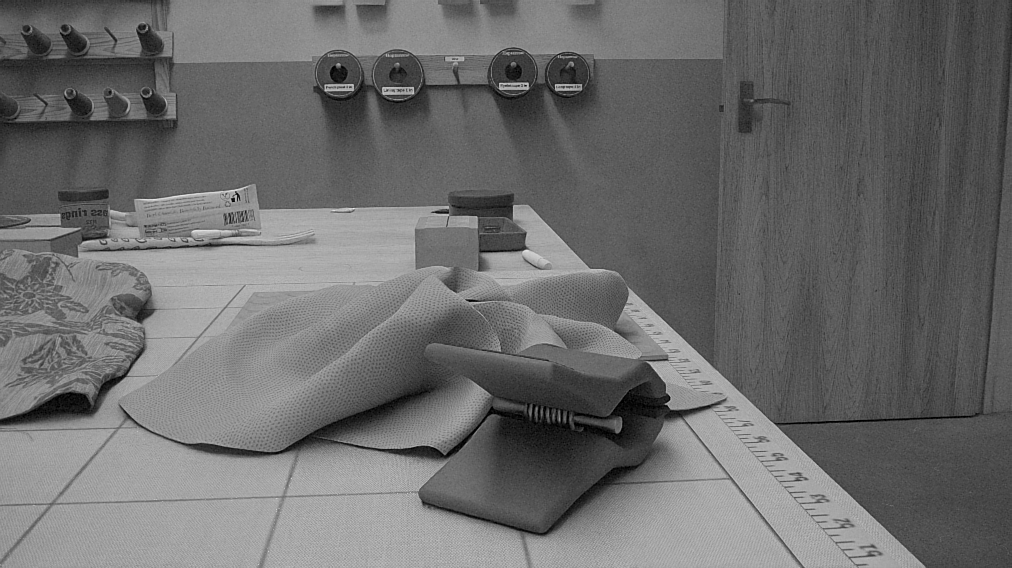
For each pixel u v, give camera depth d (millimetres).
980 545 2303
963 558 2240
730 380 3122
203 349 590
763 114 2972
